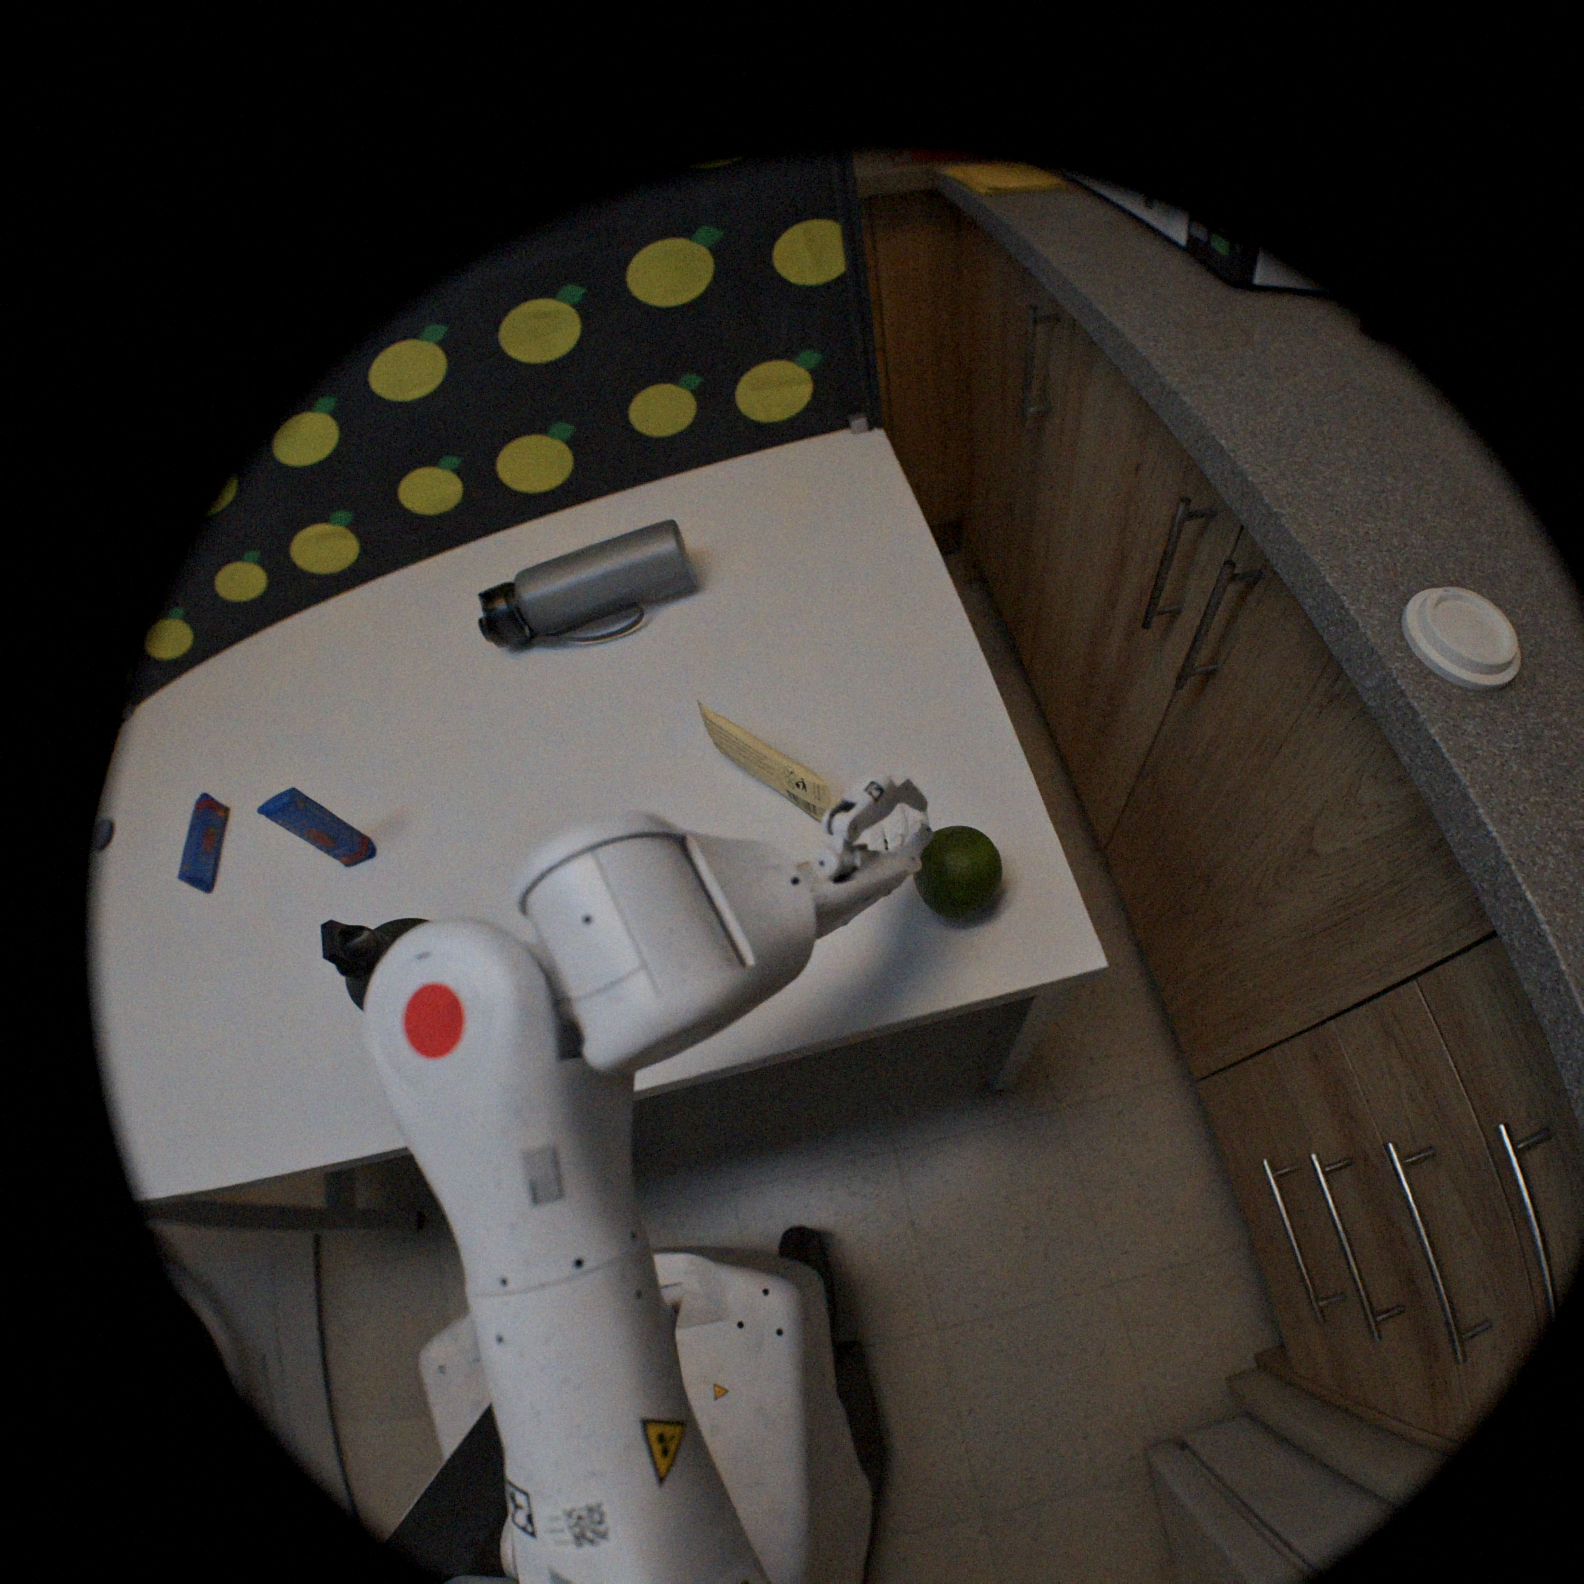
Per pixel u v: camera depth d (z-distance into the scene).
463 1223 0.254
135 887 0.694
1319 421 0.529
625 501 0.815
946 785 0.614
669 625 0.723
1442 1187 0.538
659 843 0.285
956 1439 1.042
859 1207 1.191
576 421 0.729
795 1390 0.772
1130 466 0.752
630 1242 0.280
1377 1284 0.659
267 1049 0.592
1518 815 0.380
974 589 1.680
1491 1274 0.482
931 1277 1.138
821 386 0.764
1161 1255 1.110
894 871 0.399
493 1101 0.247
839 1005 0.550
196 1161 0.557
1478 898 0.444
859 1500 0.864
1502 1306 0.467
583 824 0.269
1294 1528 0.613
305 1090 0.572
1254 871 0.746
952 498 1.515
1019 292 0.862
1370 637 0.439
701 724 0.668
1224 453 0.526
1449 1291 0.540
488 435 0.711
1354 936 0.599
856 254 0.622
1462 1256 0.519
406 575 0.821
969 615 1.650
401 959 0.257
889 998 0.548
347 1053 0.581
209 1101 0.579
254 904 0.655
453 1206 0.254
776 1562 0.700
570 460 0.769
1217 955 0.886
